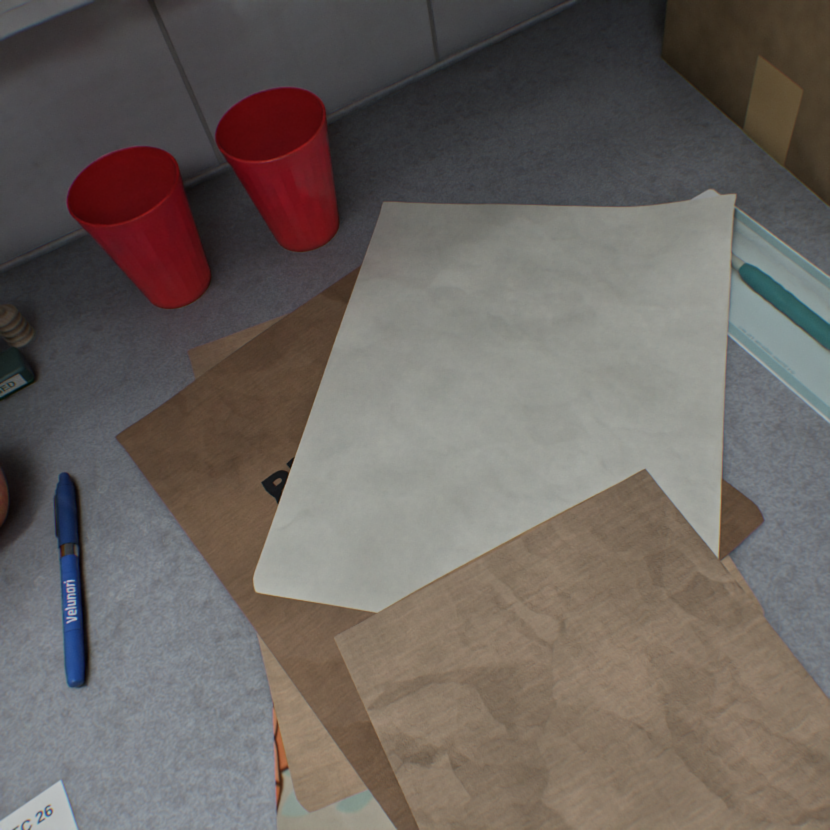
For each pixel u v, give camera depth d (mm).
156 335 594
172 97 624
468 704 412
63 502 514
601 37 690
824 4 485
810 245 537
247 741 426
